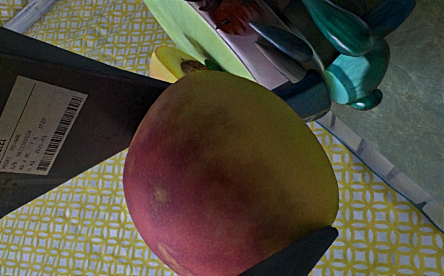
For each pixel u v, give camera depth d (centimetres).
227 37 19.8
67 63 8.8
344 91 19.8
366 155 52.4
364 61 18.9
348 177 55.4
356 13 18.9
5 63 7.8
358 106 22.0
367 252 50.5
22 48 8.2
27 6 85.0
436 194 41.5
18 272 66.7
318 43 19.6
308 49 19.2
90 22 82.9
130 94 10.4
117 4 81.6
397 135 38.3
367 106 21.7
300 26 19.4
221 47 21.1
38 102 8.8
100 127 10.5
